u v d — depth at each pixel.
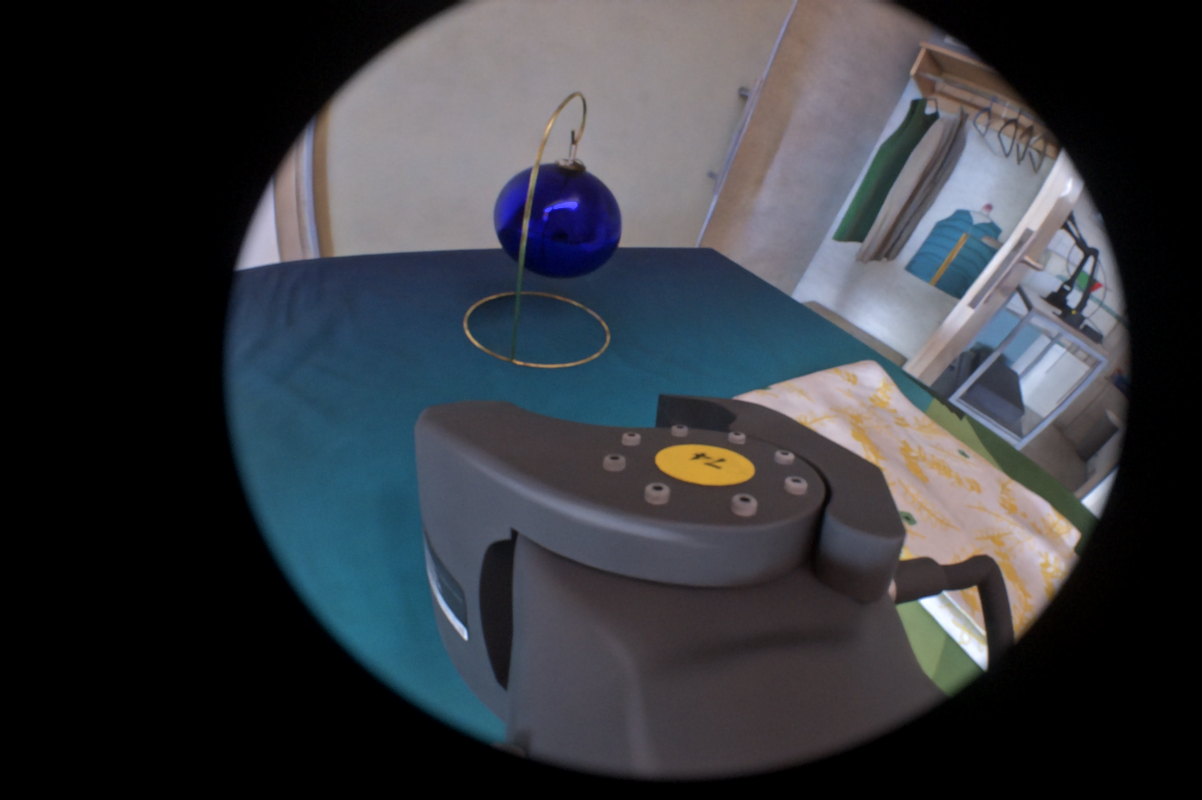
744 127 1.112
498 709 0.078
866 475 0.071
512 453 0.068
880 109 1.568
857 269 1.976
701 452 0.076
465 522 0.071
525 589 0.053
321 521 0.169
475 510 0.068
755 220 1.558
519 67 0.663
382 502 0.189
